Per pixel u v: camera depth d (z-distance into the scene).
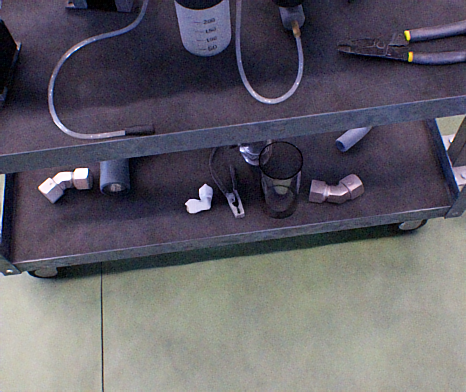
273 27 0.796
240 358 1.044
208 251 1.141
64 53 0.793
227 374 1.033
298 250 1.132
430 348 1.036
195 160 1.079
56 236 1.023
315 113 0.728
